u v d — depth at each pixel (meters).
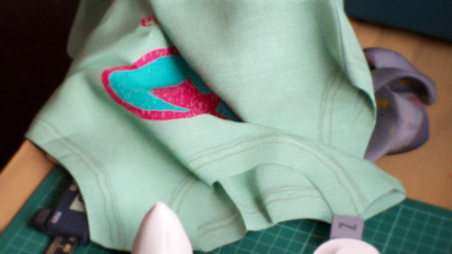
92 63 0.826
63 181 0.735
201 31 0.797
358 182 0.706
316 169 0.712
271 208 0.704
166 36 0.825
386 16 0.857
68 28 2.174
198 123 0.731
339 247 0.576
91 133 0.770
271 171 0.716
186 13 0.811
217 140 0.726
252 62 0.768
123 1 0.865
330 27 0.758
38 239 0.693
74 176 0.710
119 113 0.774
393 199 0.722
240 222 0.699
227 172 0.719
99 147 0.752
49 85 2.030
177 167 0.744
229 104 0.760
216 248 0.689
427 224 0.707
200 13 0.806
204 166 0.718
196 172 0.719
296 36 0.776
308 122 0.746
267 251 0.688
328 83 0.766
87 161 0.730
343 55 0.747
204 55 0.784
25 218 0.707
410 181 0.743
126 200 0.710
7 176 0.743
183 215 0.708
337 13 0.754
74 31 0.967
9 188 0.733
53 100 0.798
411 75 0.767
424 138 0.763
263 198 0.710
